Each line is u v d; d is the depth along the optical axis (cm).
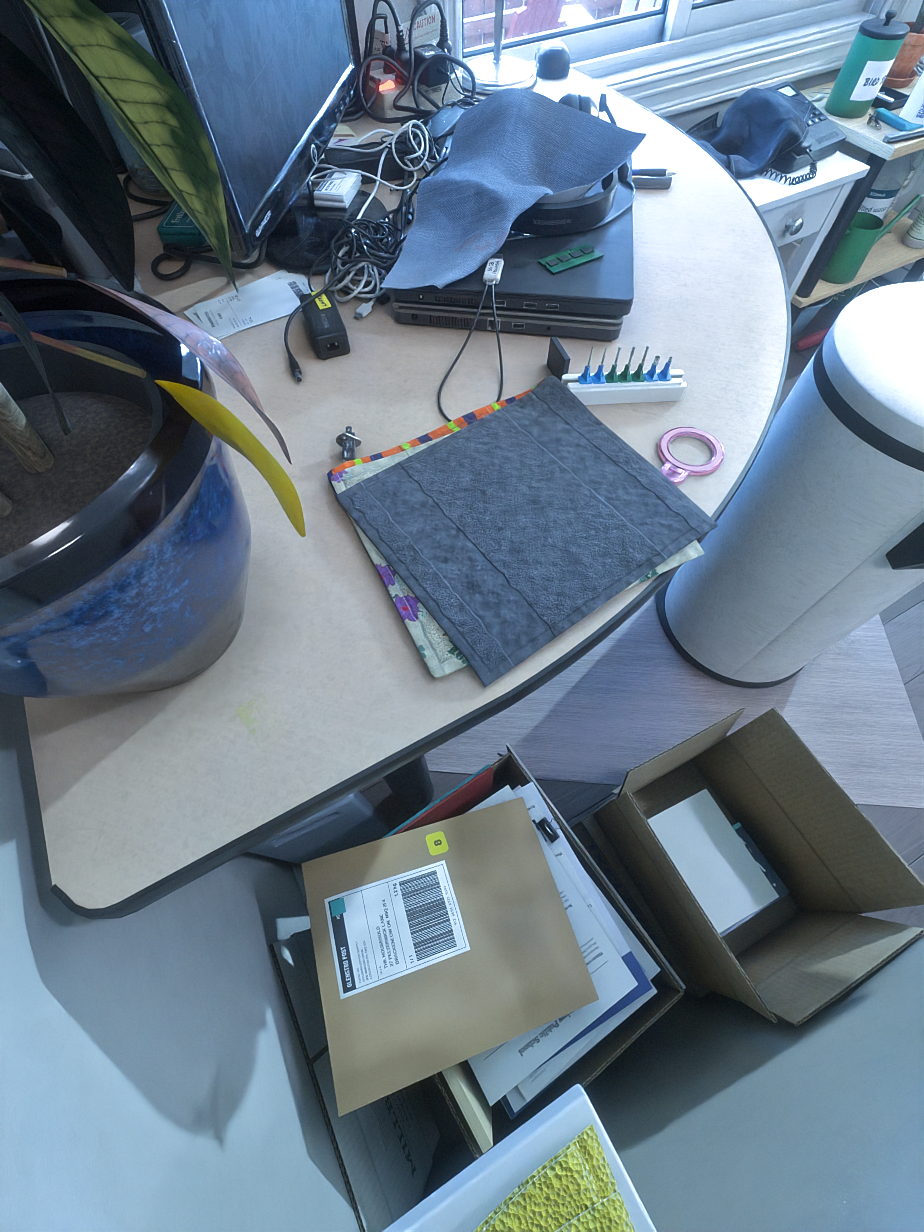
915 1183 33.7
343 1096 53.1
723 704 115.9
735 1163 44.2
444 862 66.5
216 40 44.9
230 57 47.0
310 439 52.2
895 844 101.9
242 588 35.6
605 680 119.1
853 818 65.6
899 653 121.3
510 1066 60.1
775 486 81.1
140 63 14.1
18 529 26.6
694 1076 60.0
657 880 72.8
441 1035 56.5
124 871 33.7
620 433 52.0
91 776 36.6
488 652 39.5
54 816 35.4
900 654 121.2
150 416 31.3
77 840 34.6
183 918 50.9
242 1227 38.6
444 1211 22.5
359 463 49.3
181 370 25.1
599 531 44.7
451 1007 58.0
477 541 44.4
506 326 59.0
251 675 40.1
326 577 44.3
